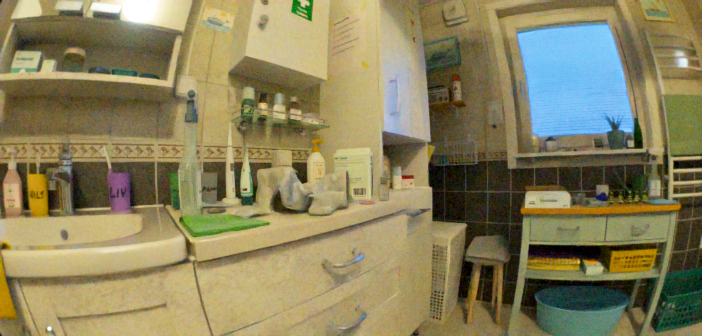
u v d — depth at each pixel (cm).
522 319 111.5
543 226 94.0
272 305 36.2
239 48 64.1
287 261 39.8
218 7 63.5
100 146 37.0
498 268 117.7
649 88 72.3
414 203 101.0
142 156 48.2
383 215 61.4
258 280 34.7
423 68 115.2
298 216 46.8
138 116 46.6
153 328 19.6
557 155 109.3
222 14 65.2
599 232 76.1
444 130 161.4
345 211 52.6
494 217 140.5
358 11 90.8
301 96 96.9
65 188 23.6
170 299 22.6
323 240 47.1
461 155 154.3
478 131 146.8
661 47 60.4
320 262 46.0
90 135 34.1
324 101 102.9
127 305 17.0
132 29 33.5
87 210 31.8
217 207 56.4
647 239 59.1
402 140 109.8
